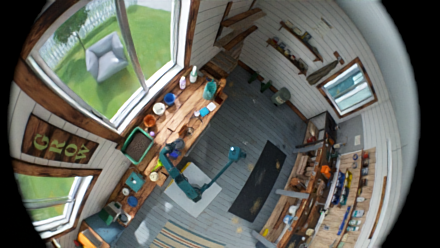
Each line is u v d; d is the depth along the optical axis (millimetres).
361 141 1212
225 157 2091
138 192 1384
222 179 1972
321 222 1137
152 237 1389
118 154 1038
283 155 2367
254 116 2456
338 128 1902
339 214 922
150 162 1039
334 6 635
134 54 610
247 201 1940
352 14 380
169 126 1175
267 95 2711
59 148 300
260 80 2762
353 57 975
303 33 1374
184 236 1527
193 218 1673
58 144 290
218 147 2113
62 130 303
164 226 1514
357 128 1415
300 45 1577
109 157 894
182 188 748
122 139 946
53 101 205
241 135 2273
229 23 1017
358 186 814
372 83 887
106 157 844
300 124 2749
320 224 1125
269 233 1625
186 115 1246
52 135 240
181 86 1265
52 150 248
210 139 2120
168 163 754
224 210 1819
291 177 2036
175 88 1301
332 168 1556
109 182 1090
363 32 456
